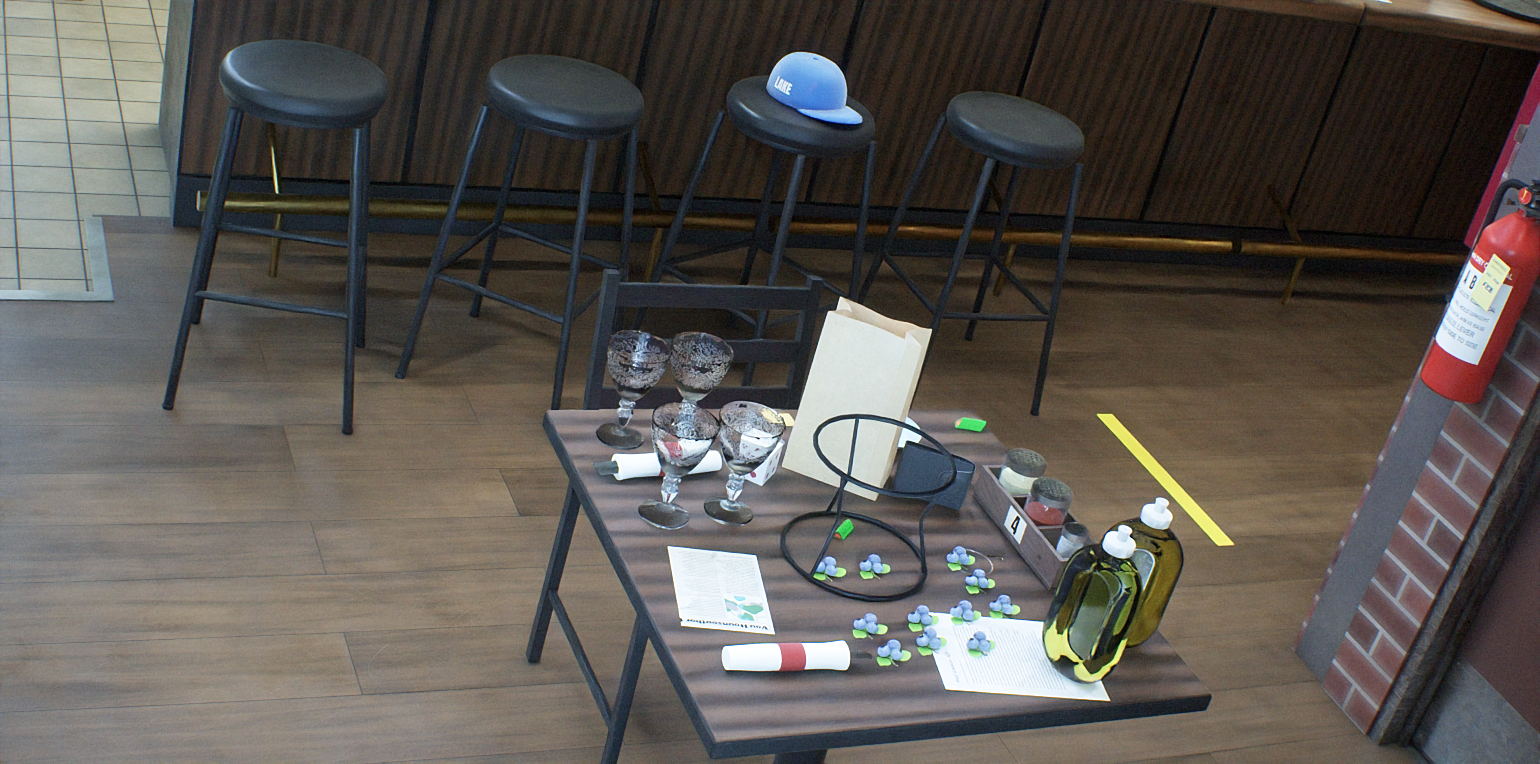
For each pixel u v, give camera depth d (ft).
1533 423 11.372
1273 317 18.968
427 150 15.675
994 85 17.514
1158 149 18.690
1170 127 18.656
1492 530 11.746
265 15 14.497
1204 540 14.563
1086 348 17.210
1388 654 12.471
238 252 15.017
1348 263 20.621
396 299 14.946
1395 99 19.563
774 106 13.680
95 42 18.179
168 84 16.138
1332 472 16.149
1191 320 18.382
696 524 8.589
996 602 8.508
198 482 12.104
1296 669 13.217
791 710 7.541
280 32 14.621
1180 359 17.493
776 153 14.845
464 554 12.124
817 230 16.503
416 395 13.724
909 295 17.319
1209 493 15.273
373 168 15.573
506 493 12.870
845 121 13.580
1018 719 7.885
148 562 11.242
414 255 15.699
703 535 8.522
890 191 17.723
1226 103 18.704
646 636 9.664
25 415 12.280
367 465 12.762
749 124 13.601
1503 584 11.911
